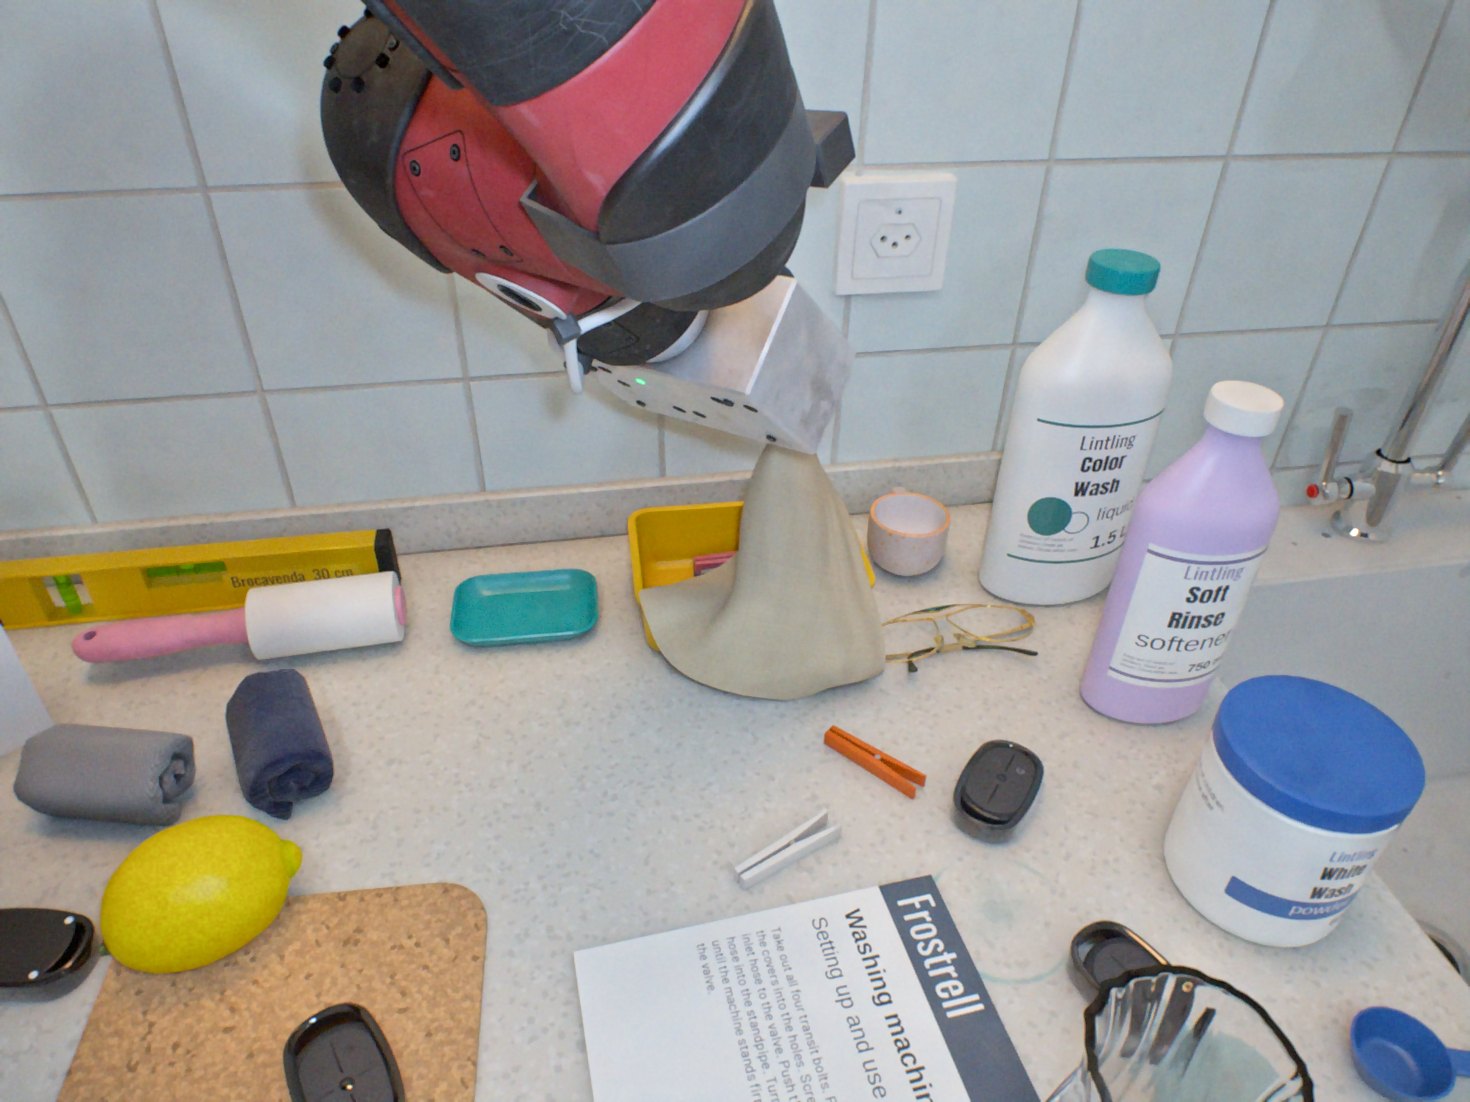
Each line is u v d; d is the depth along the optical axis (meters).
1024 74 0.708
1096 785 0.646
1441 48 0.752
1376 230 0.836
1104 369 0.677
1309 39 0.730
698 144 0.254
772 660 0.667
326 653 0.732
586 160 0.251
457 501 0.812
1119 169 0.763
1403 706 1.024
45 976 0.506
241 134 0.638
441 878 0.579
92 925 0.531
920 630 0.768
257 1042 0.495
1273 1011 0.523
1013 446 0.728
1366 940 0.557
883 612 0.785
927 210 0.743
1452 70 0.764
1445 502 1.008
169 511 0.783
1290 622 0.924
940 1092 0.482
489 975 0.531
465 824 0.611
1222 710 0.541
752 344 0.483
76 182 0.636
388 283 0.712
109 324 0.692
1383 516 0.933
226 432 0.754
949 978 0.531
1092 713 0.699
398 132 0.338
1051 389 0.687
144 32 0.596
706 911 0.565
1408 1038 0.501
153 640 0.692
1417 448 0.992
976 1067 0.492
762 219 0.289
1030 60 0.703
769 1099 0.478
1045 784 0.646
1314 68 0.743
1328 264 0.847
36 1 0.577
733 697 0.705
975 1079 0.488
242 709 0.620
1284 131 0.769
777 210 0.292
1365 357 0.913
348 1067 0.471
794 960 0.538
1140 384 0.685
